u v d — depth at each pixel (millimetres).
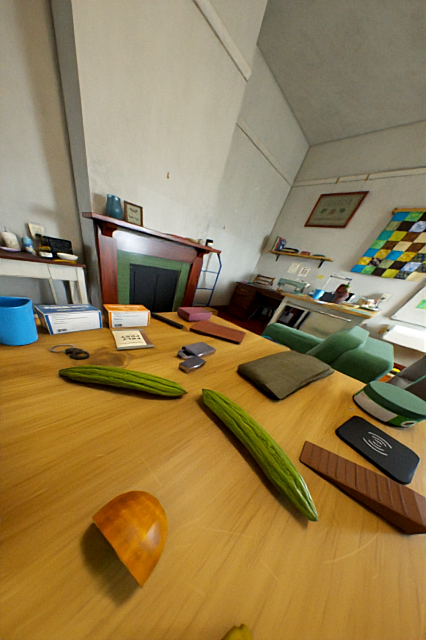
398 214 1794
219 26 953
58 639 94
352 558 146
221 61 1052
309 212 2324
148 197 1259
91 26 755
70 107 948
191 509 154
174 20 867
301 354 484
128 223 1131
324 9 1070
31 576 109
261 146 1782
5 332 283
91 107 882
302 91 1555
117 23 785
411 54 1181
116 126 968
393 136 1711
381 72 1308
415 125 1613
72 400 230
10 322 275
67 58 835
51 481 152
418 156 1645
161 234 1297
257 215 2345
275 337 1282
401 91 1398
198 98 1093
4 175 1016
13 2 763
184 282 1941
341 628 114
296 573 132
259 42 1288
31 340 317
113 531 104
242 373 372
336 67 1336
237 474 187
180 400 268
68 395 236
